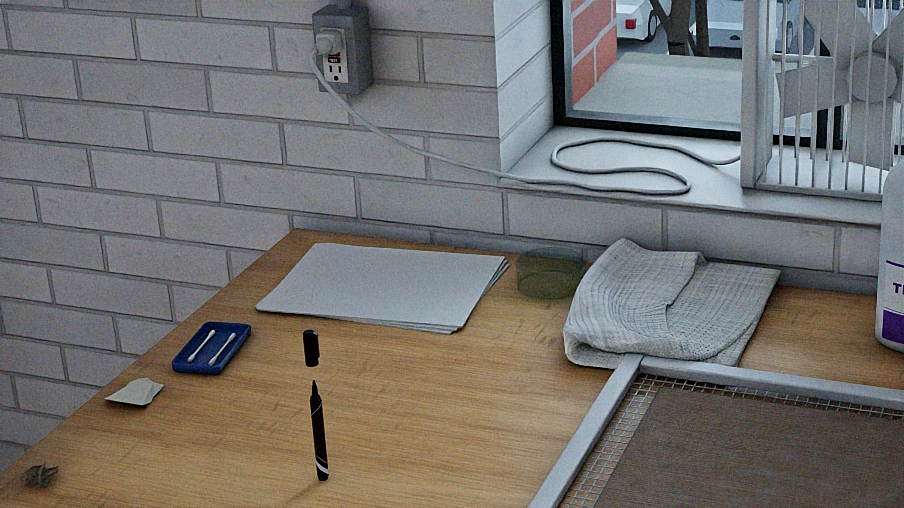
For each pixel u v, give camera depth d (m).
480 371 1.843
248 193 2.284
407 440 1.715
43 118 2.371
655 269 2.009
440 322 1.947
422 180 2.167
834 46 1.925
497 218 2.146
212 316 2.010
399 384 1.826
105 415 1.799
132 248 2.405
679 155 2.155
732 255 2.037
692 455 1.640
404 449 1.698
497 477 1.639
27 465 1.711
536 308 1.981
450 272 2.074
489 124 2.095
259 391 1.829
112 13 2.250
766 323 1.912
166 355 1.922
